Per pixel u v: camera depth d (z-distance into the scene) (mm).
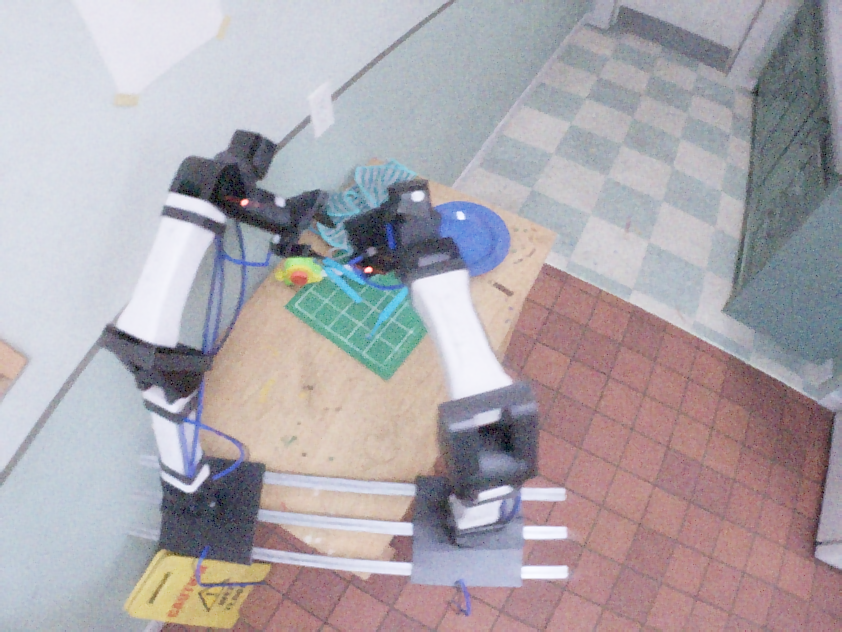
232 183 564
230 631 1345
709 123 2566
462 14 1389
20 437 630
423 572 783
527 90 2500
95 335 721
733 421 1680
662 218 2170
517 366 1806
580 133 2456
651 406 1721
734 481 1567
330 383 982
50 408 676
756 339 1853
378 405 959
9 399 589
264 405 958
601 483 1589
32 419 645
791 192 1575
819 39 1761
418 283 548
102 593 984
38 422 659
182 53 620
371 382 983
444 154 1856
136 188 676
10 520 654
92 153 570
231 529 804
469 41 1541
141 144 644
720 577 1400
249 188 597
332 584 1436
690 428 1674
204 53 661
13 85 423
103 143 580
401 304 1067
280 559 795
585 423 1695
